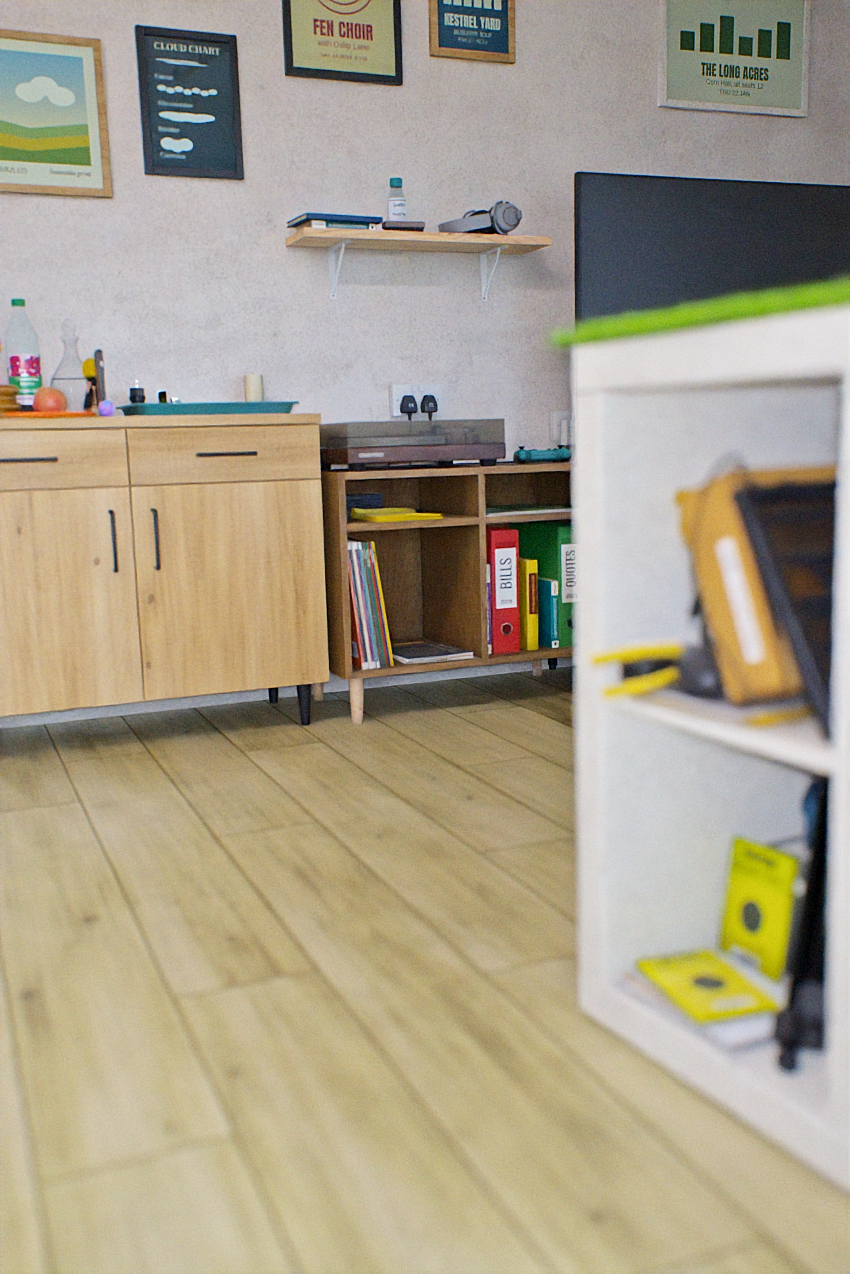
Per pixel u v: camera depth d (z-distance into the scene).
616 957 1.421
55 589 2.684
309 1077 1.338
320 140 3.192
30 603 2.669
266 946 1.687
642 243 3.333
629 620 1.368
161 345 3.109
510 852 2.038
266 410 2.874
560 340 1.353
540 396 3.531
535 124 3.412
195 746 2.824
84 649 2.725
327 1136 1.225
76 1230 1.094
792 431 1.448
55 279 2.993
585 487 1.350
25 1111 1.291
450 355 3.409
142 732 2.980
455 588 3.189
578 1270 1.021
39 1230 1.096
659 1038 1.331
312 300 3.240
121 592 2.739
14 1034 1.460
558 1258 1.036
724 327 1.134
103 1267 1.044
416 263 3.335
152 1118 1.268
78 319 3.025
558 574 3.173
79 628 2.715
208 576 2.809
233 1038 1.431
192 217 3.096
